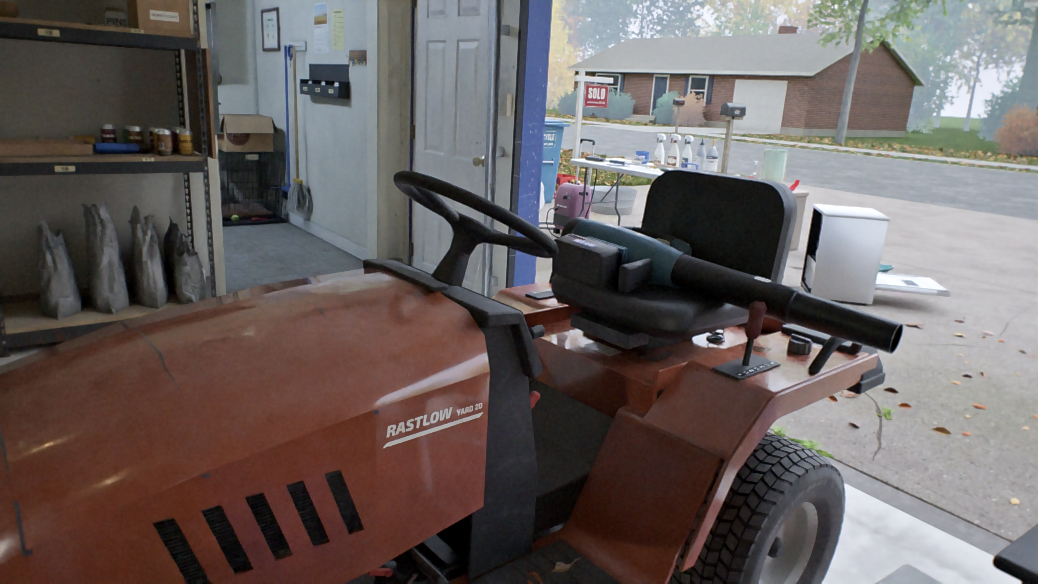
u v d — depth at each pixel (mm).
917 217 9187
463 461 1256
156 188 3924
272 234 6078
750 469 1667
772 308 1596
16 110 3484
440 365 1183
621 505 1545
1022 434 3074
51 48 3503
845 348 1765
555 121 8322
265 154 6875
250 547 1028
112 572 923
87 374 1019
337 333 1144
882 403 3312
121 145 3448
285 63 6056
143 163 3397
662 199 2080
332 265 5182
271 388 1027
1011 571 1084
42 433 918
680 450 1500
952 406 3324
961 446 2930
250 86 6926
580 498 1619
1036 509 2492
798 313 1557
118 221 3857
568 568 1449
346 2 5110
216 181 4083
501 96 3662
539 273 5306
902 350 4060
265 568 1052
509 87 3664
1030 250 7340
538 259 5747
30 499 862
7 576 857
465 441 1247
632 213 8249
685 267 1743
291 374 1052
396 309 1249
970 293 5440
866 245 4816
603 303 1752
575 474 1622
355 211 5411
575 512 1615
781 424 3034
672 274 1765
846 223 4806
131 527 922
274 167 6391
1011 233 8340
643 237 1846
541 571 1458
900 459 2790
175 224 3804
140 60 3731
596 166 5943
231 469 981
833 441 2908
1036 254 7143
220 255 4198
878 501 2483
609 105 39858
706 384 1573
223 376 1018
